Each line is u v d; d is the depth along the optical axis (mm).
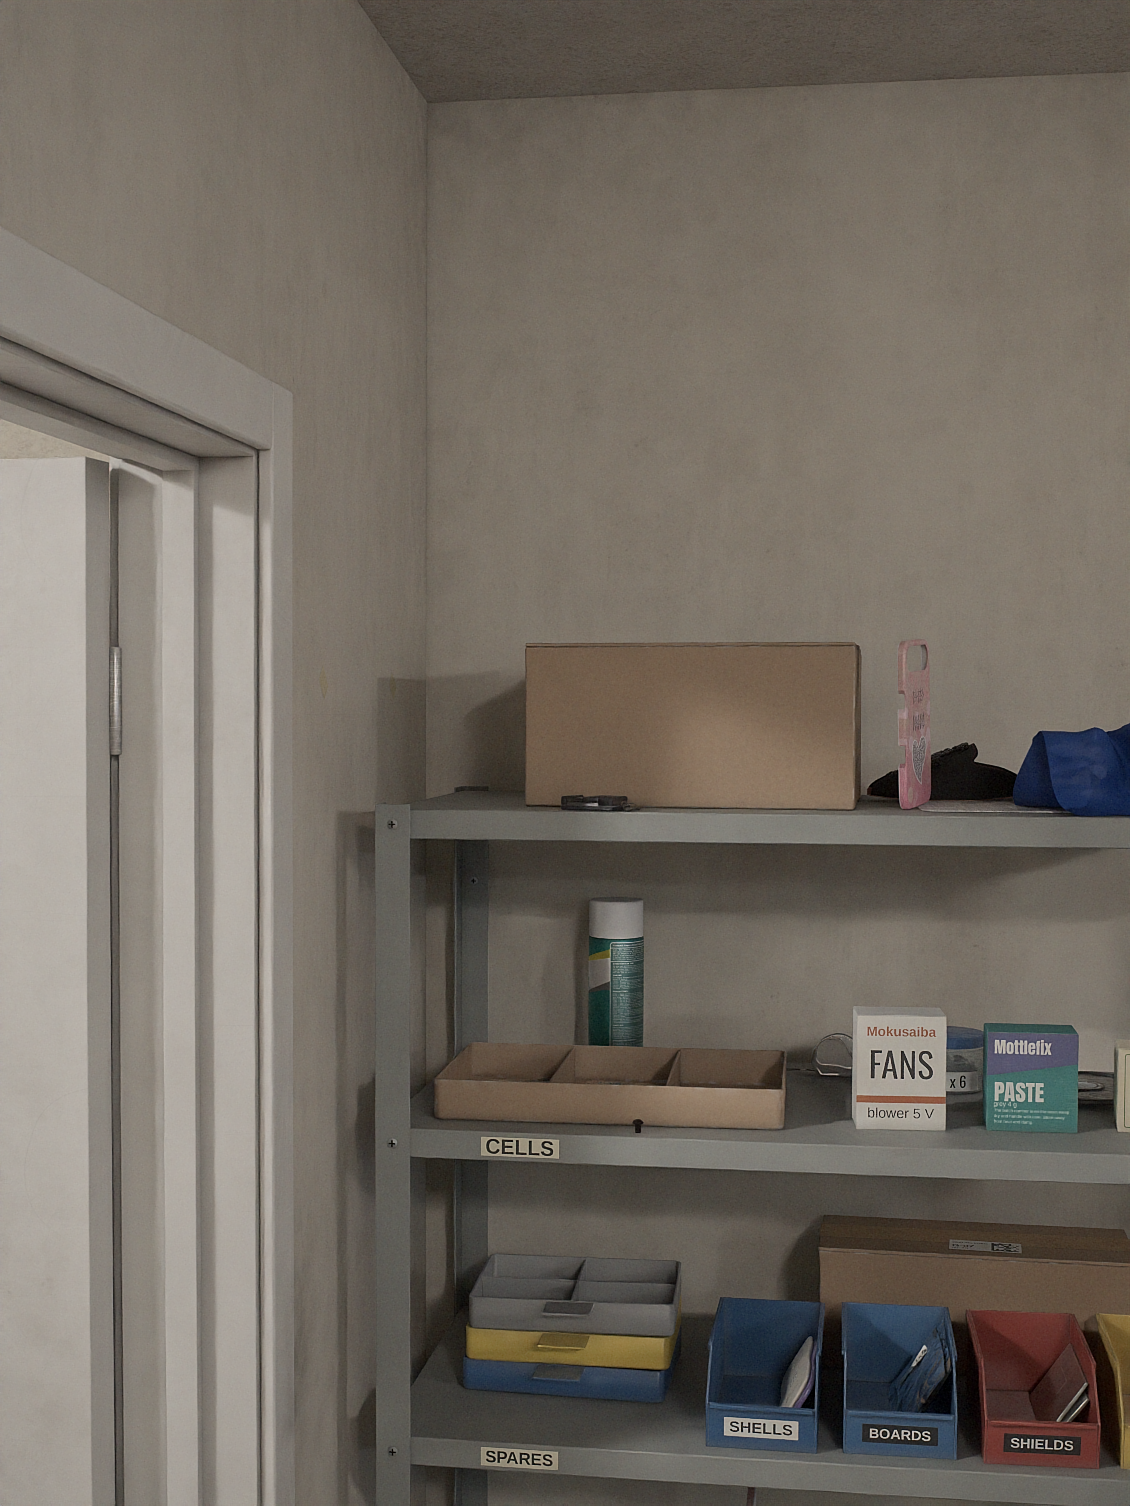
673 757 1761
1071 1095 1722
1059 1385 1782
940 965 2066
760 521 2085
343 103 1771
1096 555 2029
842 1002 2084
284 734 1553
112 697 1528
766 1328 1898
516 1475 2155
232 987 1525
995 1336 1862
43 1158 1512
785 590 2082
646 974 2117
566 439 2116
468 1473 2141
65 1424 1513
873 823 1668
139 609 1530
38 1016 1510
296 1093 1641
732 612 2092
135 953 1538
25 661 1505
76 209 1153
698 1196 2114
